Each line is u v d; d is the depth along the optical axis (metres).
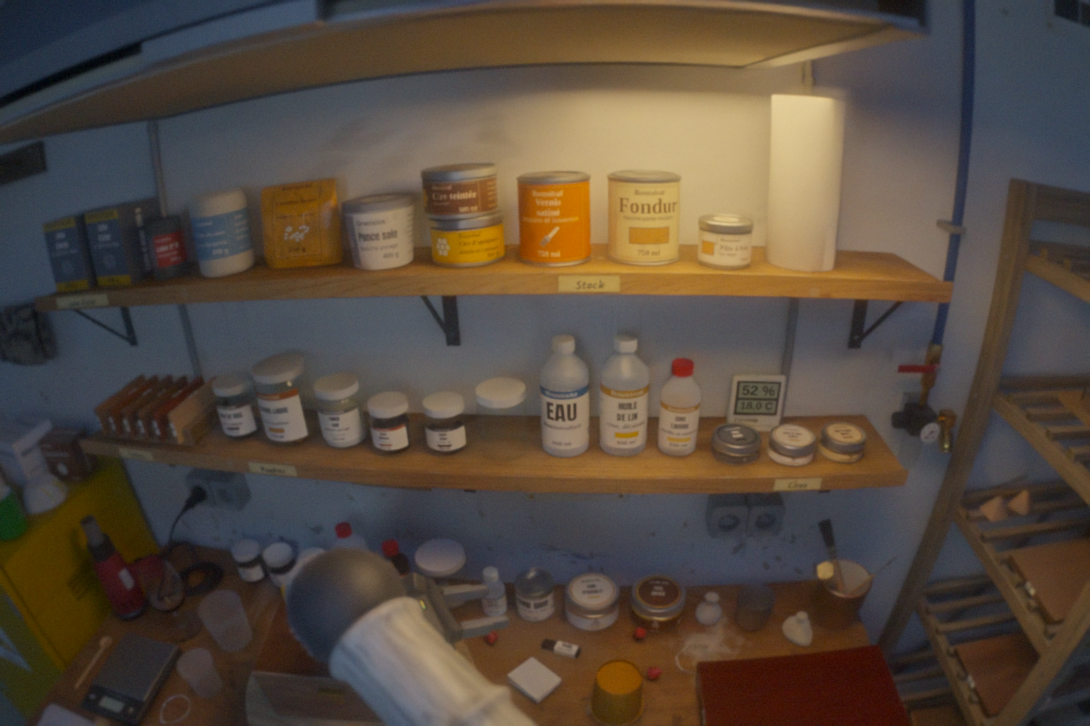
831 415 0.979
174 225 0.820
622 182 0.732
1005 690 0.778
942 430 0.913
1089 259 0.703
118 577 0.953
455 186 0.735
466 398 1.023
